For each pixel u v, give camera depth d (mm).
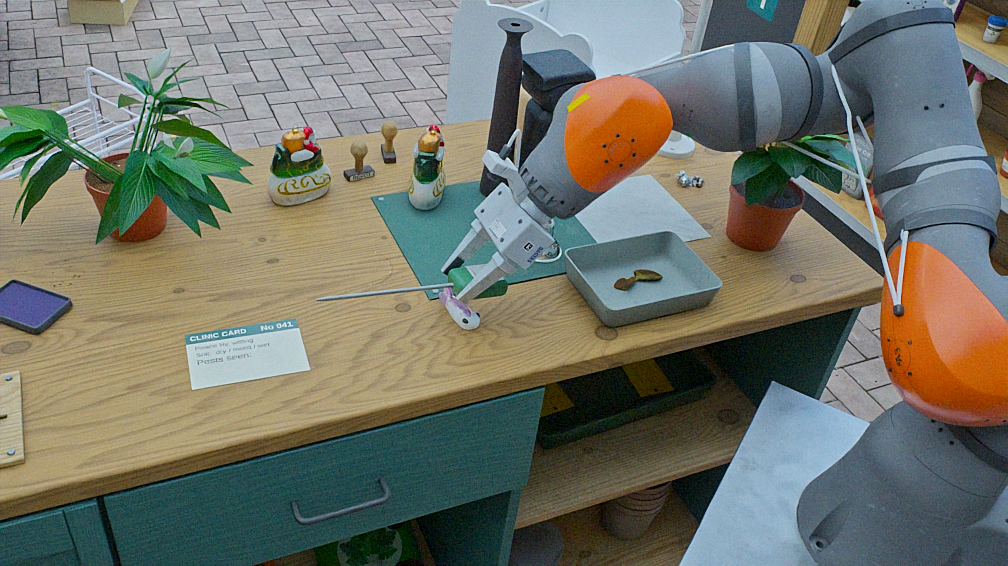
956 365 953
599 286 1357
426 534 1909
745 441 1374
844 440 1396
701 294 1312
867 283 1439
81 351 1151
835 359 1554
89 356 1146
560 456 1615
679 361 1811
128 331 1189
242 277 1299
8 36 3878
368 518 1252
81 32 3970
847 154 1370
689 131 1206
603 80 1140
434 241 1409
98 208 1307
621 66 2423
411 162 1595
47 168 1276
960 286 981
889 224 1106
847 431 1412
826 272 1452
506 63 1381
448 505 1312
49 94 3509
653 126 1117
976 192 1043
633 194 1580
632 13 2363
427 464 1232
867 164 3090
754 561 1202
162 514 1080
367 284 1314
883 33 1109
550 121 1426
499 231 1183
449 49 4194
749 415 1743
